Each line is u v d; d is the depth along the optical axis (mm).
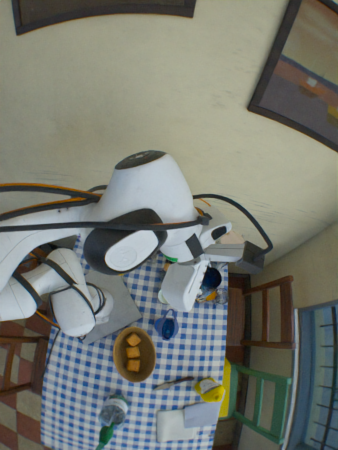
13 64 238
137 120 445
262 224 837
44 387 475
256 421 538
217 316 766
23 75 278
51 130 464
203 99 375
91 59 283
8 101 336
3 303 257
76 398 487
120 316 703
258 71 283
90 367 577
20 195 805
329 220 721
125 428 450
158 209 217
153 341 679
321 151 423
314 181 537
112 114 428
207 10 180
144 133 484
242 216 800
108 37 238
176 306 316
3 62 220
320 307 705
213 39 238
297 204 667
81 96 372
